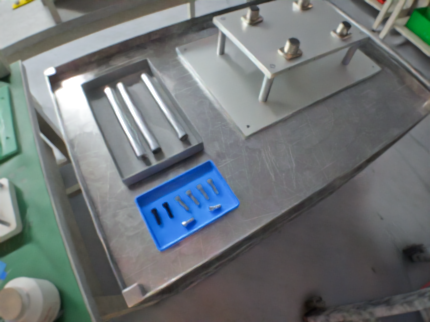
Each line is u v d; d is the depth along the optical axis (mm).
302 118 505
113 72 515
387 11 1831
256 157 459
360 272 1106
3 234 357
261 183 434
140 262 367
